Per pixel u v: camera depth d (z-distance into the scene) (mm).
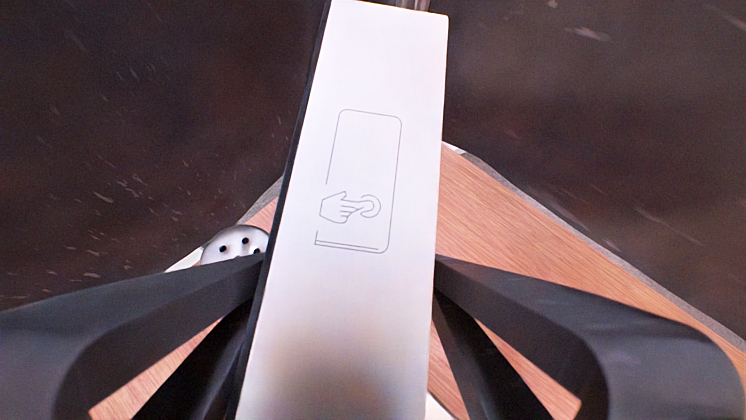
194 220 207
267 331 70
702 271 217
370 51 98
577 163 226
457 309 86
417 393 68
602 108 189
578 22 169
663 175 189
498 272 71
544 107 217
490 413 61
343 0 104
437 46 100
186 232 210
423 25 103
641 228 225
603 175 217
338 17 101
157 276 60
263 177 247
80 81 107
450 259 89
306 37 175
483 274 70
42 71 98
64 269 153
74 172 127
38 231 134
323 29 99
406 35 101
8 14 85
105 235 162
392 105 92
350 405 66
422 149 88
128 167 144
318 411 65
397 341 71
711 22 134
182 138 157
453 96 256
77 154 123
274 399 66
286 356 68
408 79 95
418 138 89
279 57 176
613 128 192
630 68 166
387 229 79
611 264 256
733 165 161
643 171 196
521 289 57
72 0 94
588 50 175
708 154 166
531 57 198
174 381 64
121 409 184
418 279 76
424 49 99
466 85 239
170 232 198
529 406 63
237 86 170
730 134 154
